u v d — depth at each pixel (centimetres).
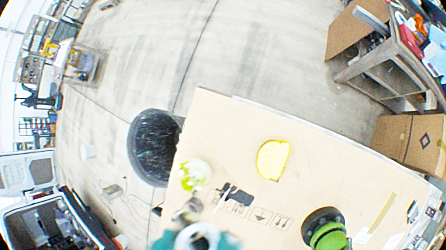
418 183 24.2
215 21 141.0
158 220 162.5
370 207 34.1
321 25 114.5
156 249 6.5
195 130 49.7
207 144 48.9
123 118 171.5
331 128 116.9
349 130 112.0
